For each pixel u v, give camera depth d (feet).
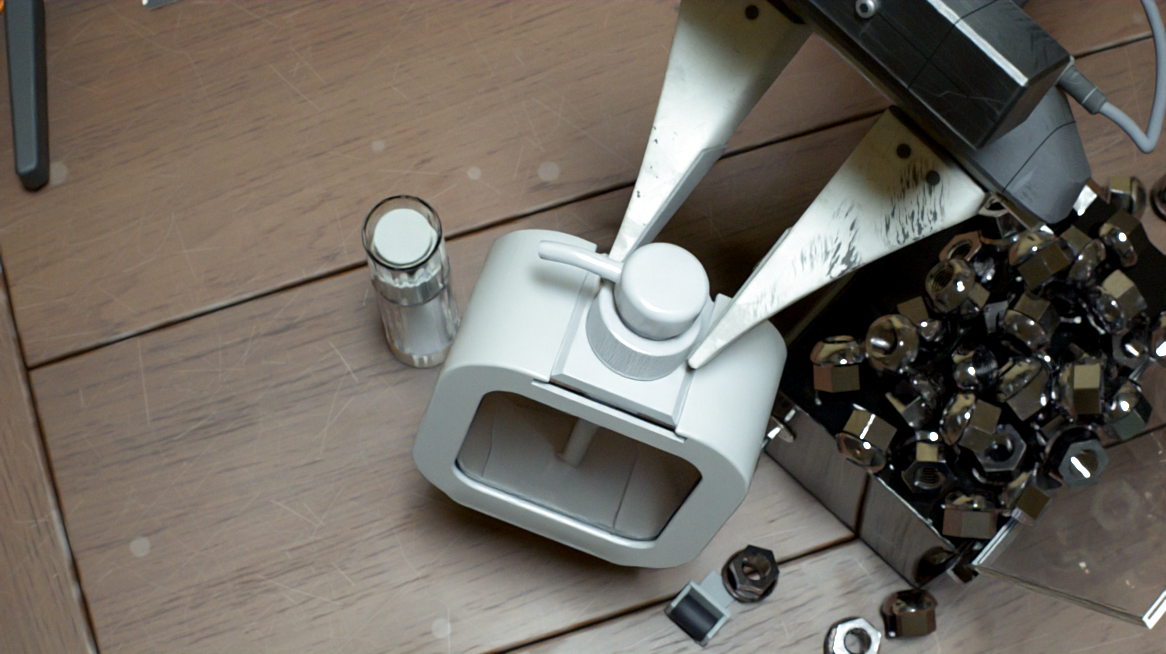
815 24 1.854
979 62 1.484
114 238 2.797
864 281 2.467
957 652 2.672
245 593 2.664
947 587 2.697
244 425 2.728
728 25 1.872
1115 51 2.928
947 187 1.794
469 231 2.822
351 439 2.728
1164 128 2.896
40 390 2.732
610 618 2.693
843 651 2.606
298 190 2.824
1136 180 2.791
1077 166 1.756
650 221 1.988
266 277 2.788
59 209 2.806
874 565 2.702
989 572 2.343
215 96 2.861
